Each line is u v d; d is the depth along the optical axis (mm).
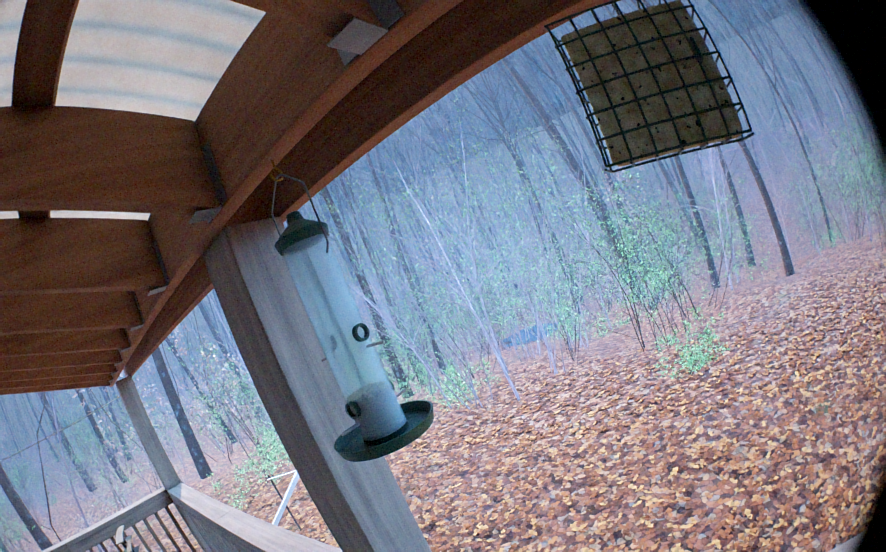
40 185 370
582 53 232
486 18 408
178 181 545
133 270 810
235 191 559
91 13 295
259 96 462
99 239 755
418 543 807
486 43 424
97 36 351
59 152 395
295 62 405
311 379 738
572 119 35996
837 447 1245
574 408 4913
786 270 5762
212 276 766
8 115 316
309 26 292
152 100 551
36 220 630
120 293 1102
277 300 729
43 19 222
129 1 323
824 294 3222
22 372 1494
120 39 383
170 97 548
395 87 529
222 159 558
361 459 472
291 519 4781
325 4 270
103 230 766
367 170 26228
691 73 184
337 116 613
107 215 853
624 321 9098
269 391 752
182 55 474
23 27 206
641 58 205
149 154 513
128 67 449
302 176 708
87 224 735
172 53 461
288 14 271
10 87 308
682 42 178
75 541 1835
